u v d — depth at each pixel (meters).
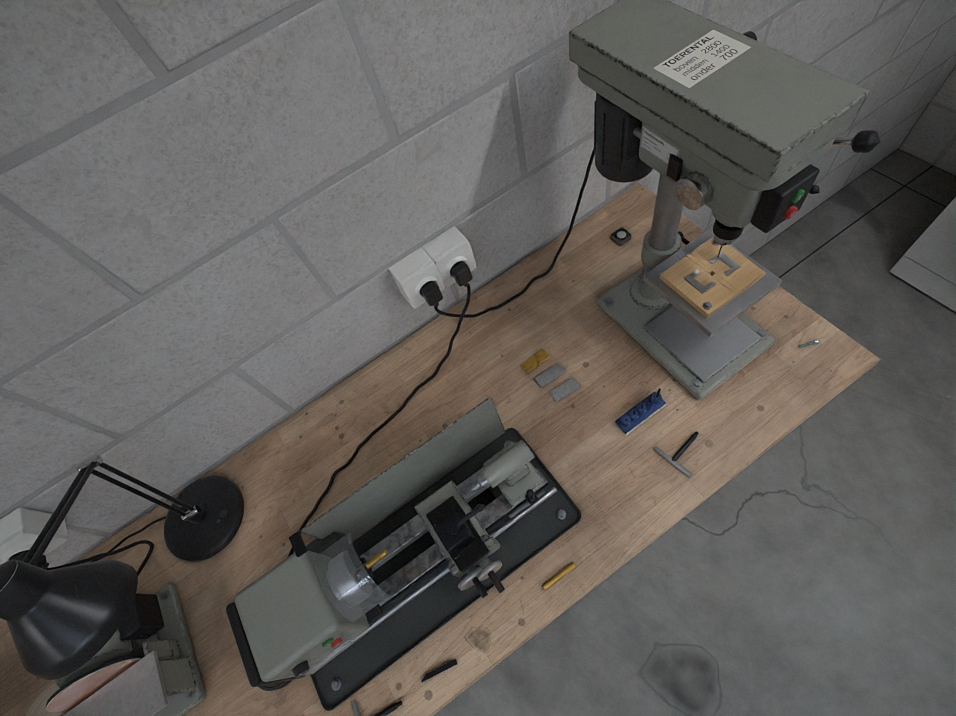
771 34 1.145
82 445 0.867
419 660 0.853
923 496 1.602
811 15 1.181
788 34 1.182
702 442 0.932
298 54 0.630
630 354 1.042
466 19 0.720
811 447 1.729
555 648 1.596
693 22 0.664
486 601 0.876
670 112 0.635
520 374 1.068
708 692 1.473
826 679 1.439
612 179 0.866
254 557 0.991
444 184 0.914
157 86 0.575
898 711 1.383
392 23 0.667
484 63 0.786
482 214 1.025
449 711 1.571
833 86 0.565
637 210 1.212
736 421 0.938
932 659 1.420
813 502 1.650
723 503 1.699
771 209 0.633
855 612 1.497
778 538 1.621
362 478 1.026
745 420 0.936
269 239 0.791
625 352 1.046
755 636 1.513
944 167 2.129
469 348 1.121
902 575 1.518
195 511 1.004
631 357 1.038
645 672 1.523
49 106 0.537
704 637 1.536
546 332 1.103
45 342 0.708
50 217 0.605
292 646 0.709
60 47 0.511
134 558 1.038
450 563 0.834
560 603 0.853
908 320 1.870
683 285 0.863
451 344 1.094
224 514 1.019
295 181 0.747
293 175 0.739
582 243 1.197
